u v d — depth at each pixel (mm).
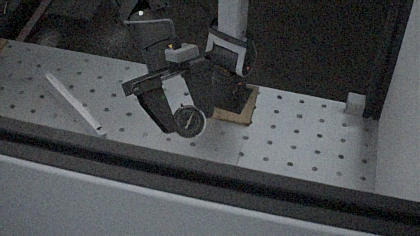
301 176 1380
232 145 1434
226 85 1459
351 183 1372
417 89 1090
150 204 483
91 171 489
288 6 3497
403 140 1134
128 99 1522
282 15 3431
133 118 1477
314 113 1524
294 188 489
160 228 499
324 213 473
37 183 499
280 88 3002
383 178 1276
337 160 1419
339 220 468
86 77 1570
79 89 1538
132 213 495
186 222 488
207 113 1034
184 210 479
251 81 3026
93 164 494
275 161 1407
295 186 490
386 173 1251
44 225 533
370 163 1417
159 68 1002
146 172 504
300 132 1476
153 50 1000
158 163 500
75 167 491
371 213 484
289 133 1471
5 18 3278
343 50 3244
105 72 1587
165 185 484
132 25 1011
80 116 1435
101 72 1587
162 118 1002
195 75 1033
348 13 3489
